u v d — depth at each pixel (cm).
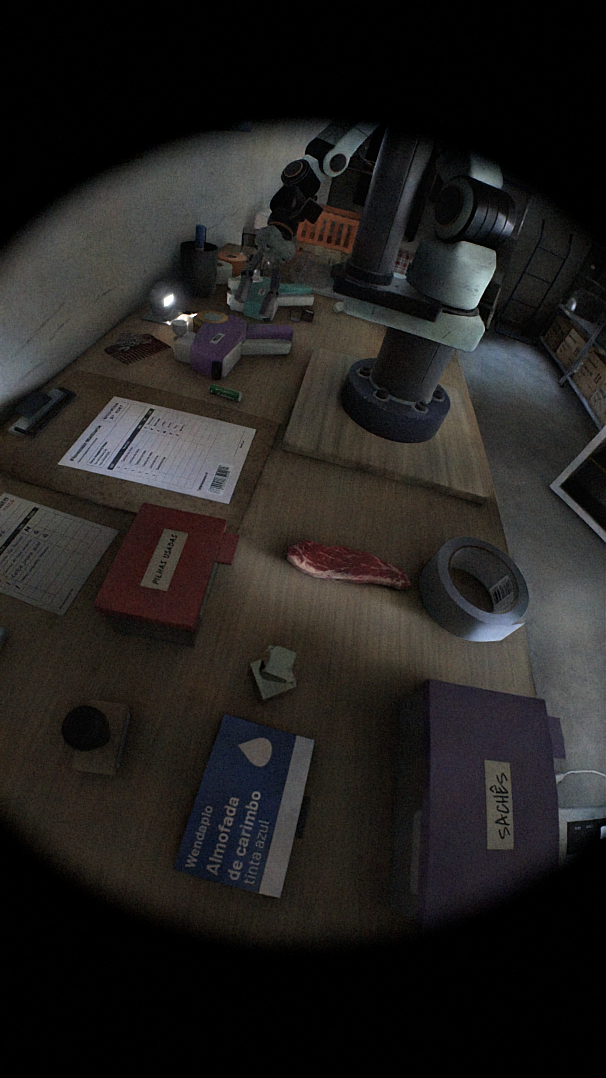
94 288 55.9
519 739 26.5
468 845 21.5
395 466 51.4
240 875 22.2
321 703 32.2
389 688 34.2
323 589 39.2
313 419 54.1
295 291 82.3
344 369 65.2
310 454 50.9
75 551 35.8
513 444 232.7
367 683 34.1
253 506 44.2
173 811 25.2
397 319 43.6
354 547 43.5
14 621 30.6
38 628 30.8
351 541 44.0
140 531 32.0
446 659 37.2
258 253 49.1
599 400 268.6
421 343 46.3
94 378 52.4
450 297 41.3
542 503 201.2
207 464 46.1
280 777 26.5
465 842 21.6
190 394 54.8
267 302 53.6
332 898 23.5
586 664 142.2
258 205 127.7
